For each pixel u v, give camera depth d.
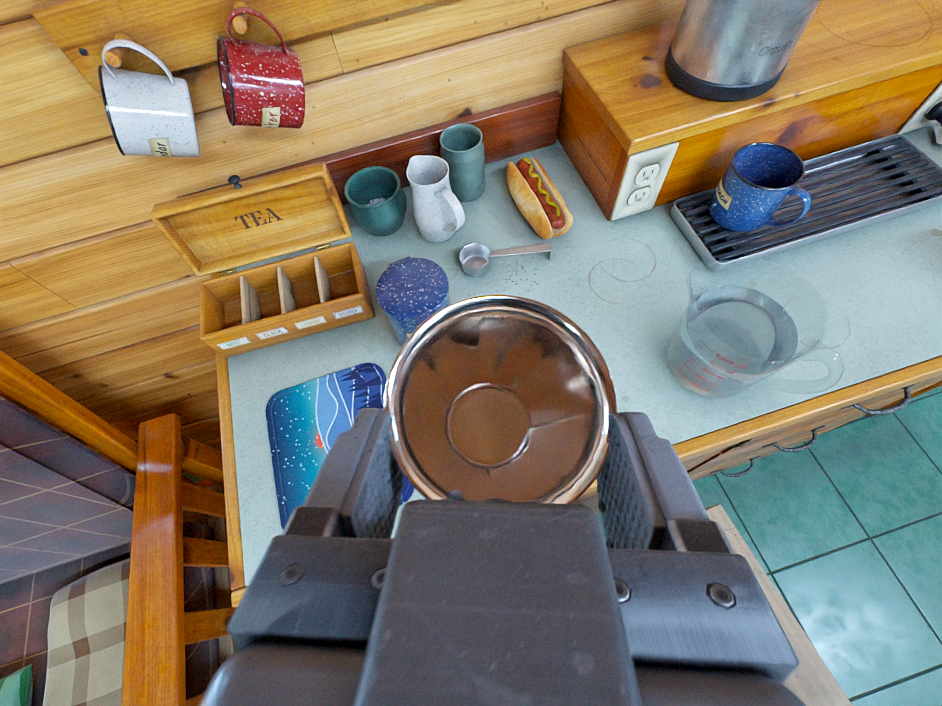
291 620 0.076
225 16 0.479
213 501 1.042
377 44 0.562
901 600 1.188
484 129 0.692
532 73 0.656
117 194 0.629
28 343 0.817
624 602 0.076
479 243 0.679
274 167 0.664
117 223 0.667
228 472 0.554
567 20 0.607
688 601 0.076
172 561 0.804
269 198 0.579
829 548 1.255
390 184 0.695
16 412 0.722
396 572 0.059
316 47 0.545
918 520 1.268
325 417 0.573
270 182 0.547
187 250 0.595
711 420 0.533
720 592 0.077
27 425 0.730
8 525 0.807
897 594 1.195
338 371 0.601
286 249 0.618
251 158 0.641
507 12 0.575
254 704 0.065
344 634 0.074
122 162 0.594
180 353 0.970
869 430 1.384
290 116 0.515
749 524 1.298
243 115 0.493
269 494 0.538
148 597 0.780
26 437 0.721
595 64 0.612
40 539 0.867
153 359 0.961
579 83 0.622
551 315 0.145
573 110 0.675
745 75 0.528
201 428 1.287
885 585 1.206
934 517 1.266
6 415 0.701
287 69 0.488
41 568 0.954
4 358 0.690
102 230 0.669
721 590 0.077
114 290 0.771
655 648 0.070
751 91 0.544
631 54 0.615
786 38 0.496
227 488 0.545
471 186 0.689
